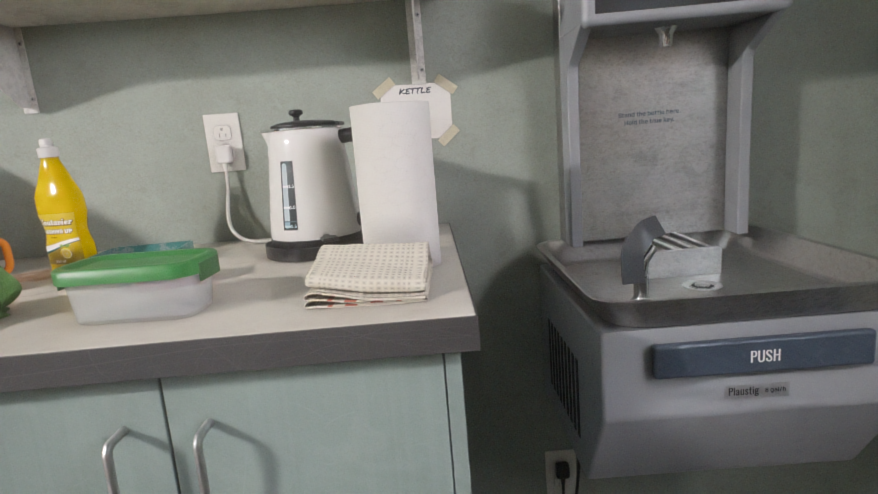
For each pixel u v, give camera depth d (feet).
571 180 3.541
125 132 3.748
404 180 2.495
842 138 3.851
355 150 2.568
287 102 3.730
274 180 3.038
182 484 2.117
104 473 2.102
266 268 2.917
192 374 1.930
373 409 2.075
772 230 3.660
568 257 3.853
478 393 4.163
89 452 2.084
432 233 2.619
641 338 2.606
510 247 3.952
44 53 3.645
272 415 2.071
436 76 3.717
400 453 2.112
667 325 2.598
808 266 3.221
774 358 2.572
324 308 2.129
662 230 2.776
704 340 2.585
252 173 3.816
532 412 4.201
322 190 2.993
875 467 4.340
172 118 3.737
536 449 4.261
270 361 1.926
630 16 3.017
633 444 2.852
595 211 3.748
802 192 3.918
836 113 3.818
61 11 3.301
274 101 3.728
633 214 3.757
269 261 3.089
